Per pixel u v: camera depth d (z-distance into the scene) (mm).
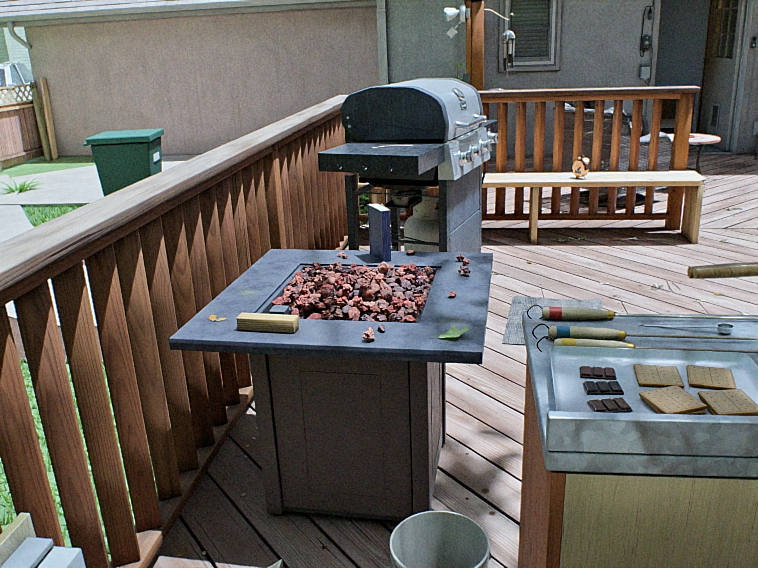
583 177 4689
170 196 1934
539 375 1050
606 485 861
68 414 1515
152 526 1950
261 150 2769
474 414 2648
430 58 7972
